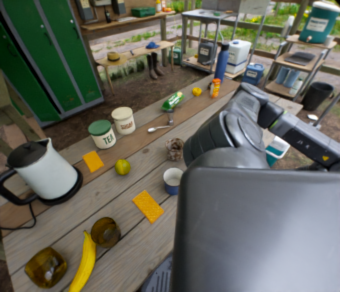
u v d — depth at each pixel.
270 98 1.096
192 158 0.234
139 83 2.925
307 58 2.065
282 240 0.098
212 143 0.209
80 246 0.530
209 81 1.292
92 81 2.201
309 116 2.089
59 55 1.809
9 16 1.409
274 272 0.089
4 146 1.054
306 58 2.069
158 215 0.585
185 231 0.110
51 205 0.625
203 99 1.112
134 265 0.490
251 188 0.123
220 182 0.129
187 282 0.090
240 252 0.096
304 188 0.119
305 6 2.099
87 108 2.387
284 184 0.123
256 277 0.088
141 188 0.667
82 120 2.227
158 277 0.852
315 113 2.168
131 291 0.450
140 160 0.767
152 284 0.835
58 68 1.866
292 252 0.094
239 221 0.108
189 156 0.239
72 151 0.821
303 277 0.086
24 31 1.529
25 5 1.440
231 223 0.108
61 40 1.751
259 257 0.094
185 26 3.544
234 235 0.103
